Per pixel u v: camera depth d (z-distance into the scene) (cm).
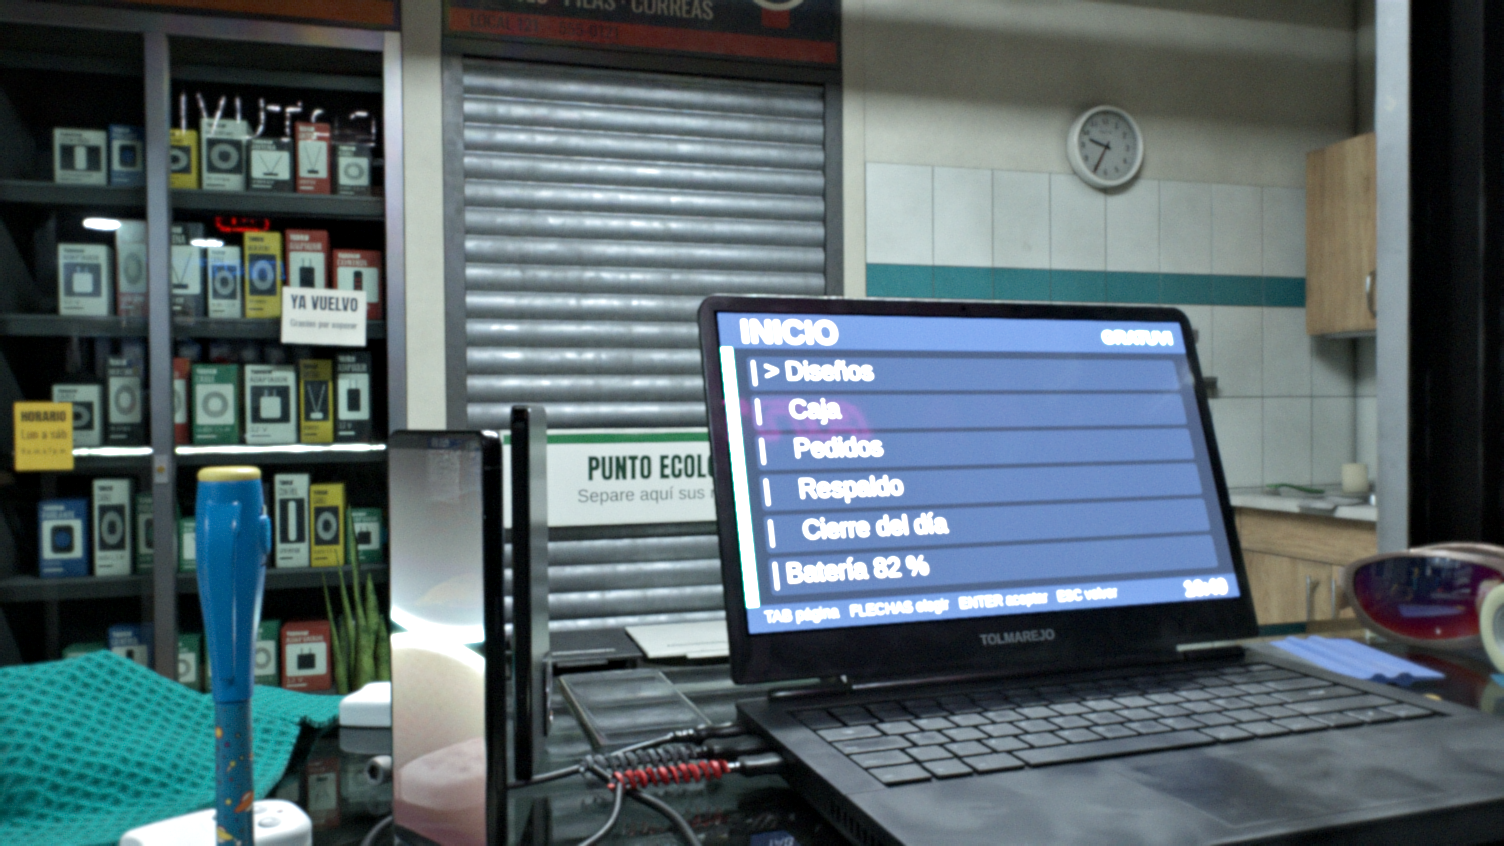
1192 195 348.4
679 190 304.1
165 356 265.5
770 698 53.1
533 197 291.5
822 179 314.6
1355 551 306.5
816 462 57.5
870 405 59.5
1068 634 59.2
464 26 284.6
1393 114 146.2
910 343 61.4
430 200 282.5
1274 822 37.0
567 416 294.8
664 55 300.0
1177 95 346.7
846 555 56.5
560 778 47.0
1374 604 74.7
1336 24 363.9
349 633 249.9
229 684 31.0
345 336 279.3
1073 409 63.5
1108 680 56.8
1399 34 145.2
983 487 60.2
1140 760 43.7
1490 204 89.1
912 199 320.9
